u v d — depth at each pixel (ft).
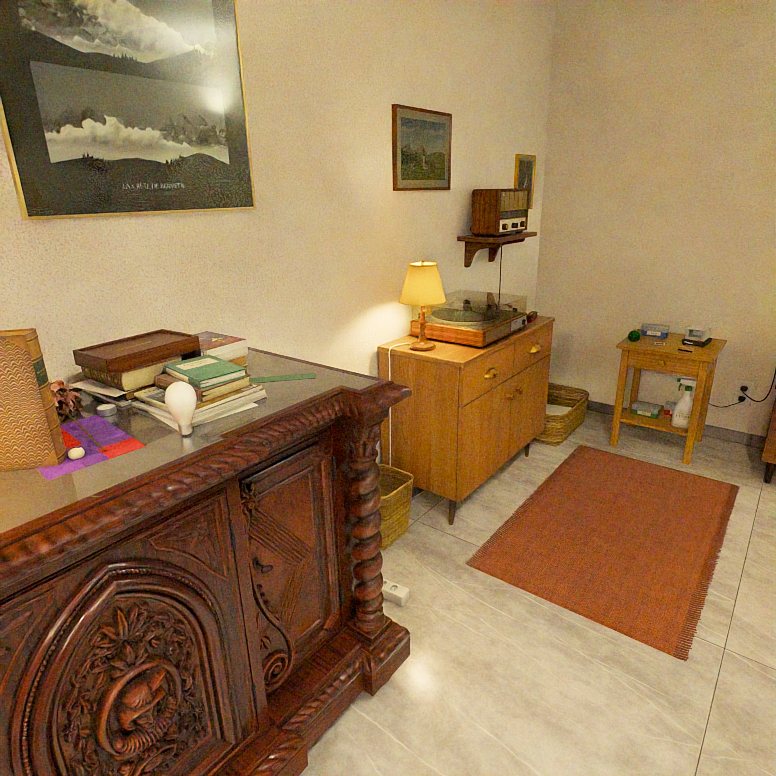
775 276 9.057
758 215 8.971
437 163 7.868
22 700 2.638
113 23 4.151
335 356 6.970
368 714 5.009
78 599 2.765
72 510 2.670
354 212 6.741
